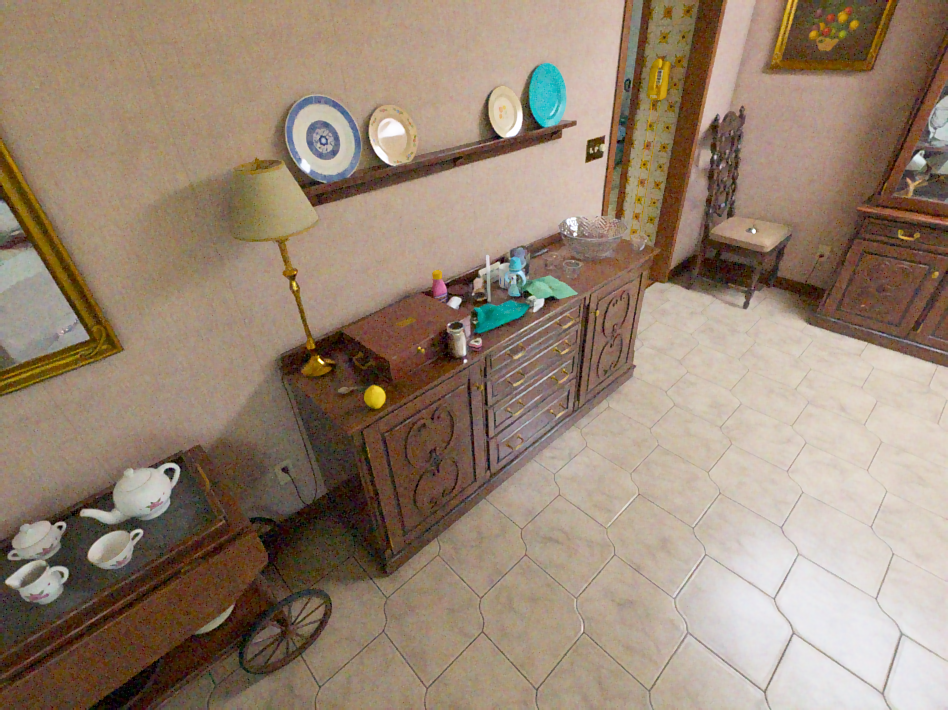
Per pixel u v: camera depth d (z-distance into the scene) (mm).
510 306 1956
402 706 1519
